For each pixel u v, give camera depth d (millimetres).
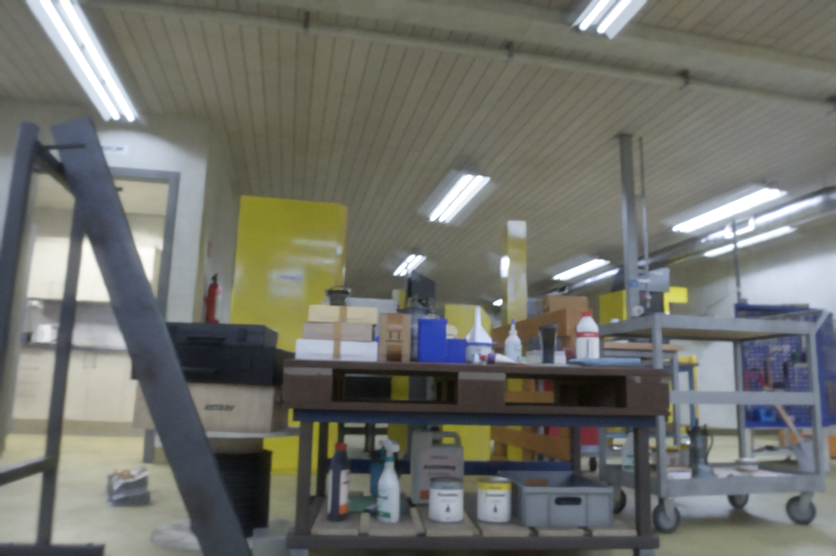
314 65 3904
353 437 6995
